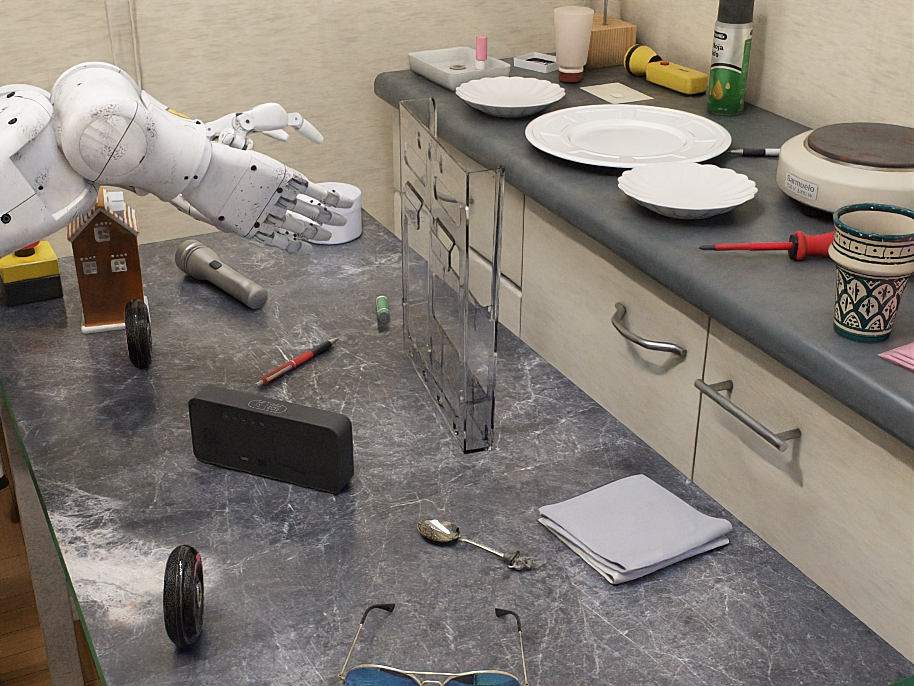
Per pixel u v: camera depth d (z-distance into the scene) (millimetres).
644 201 1358
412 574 1053
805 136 1442
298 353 1421
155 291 1574
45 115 993
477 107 1721
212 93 1922
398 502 1150
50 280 1540
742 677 942
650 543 1073
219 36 1890
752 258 1283
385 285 1593
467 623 996
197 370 1383
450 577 1049
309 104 1999
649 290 1385
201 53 1889
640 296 1406
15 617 2141
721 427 1308
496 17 2079
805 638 982
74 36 1799
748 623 998
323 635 983
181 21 1856
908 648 1108
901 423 1016
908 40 1507
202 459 1209
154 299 1552
